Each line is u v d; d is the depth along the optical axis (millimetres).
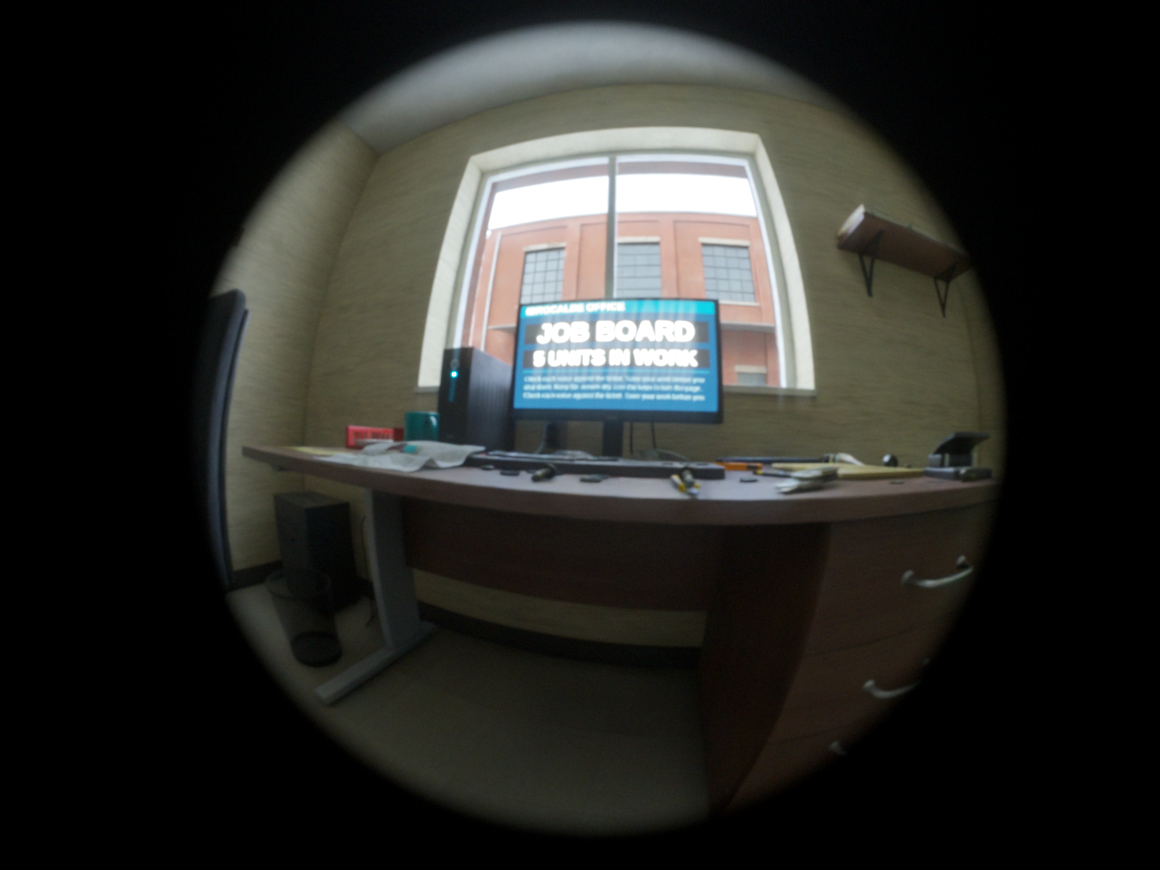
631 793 414
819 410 927
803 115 932
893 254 805
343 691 545
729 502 285
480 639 1091
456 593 1121
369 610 1100
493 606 1091
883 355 880
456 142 1266
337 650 743
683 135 1095
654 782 446
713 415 750
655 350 778
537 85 1106
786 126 953
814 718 259
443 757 460
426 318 1196
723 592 755
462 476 387
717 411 748
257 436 1018
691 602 813
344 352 1290
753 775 263
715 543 811
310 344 1330
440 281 1240
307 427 1331
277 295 1036
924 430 832
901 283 859
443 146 1283
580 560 872
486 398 847
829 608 274
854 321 906
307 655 636
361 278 1303
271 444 1109
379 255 1289
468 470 469
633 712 734
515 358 842
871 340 891
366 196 1378
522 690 817
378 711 546
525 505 319
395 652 825
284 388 1184
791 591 355
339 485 1260
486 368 838
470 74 939
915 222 825
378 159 1410
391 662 790
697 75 969
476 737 567
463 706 686
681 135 1097
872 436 883
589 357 806
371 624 998
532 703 757
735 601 626
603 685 875
